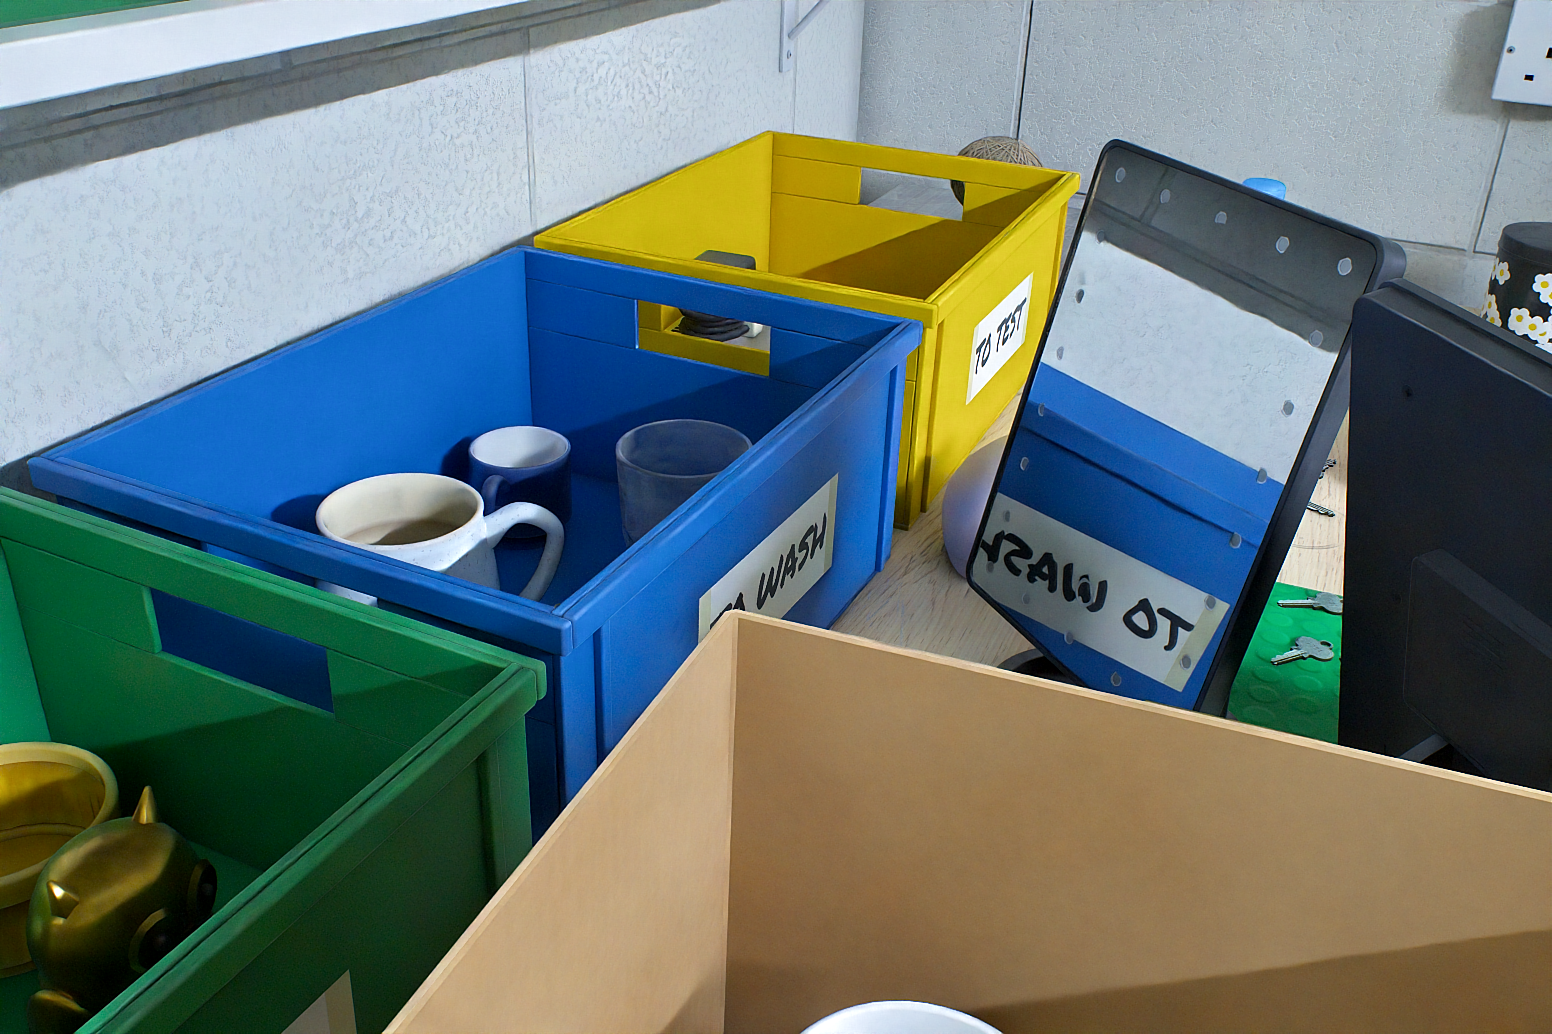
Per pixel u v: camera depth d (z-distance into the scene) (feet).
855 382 2.287
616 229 3.171
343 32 1.713
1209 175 1.826
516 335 2.883
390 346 2.528
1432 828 1.173
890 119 4.919
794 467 2.182
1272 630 2.547
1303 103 4.335
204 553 1.714
